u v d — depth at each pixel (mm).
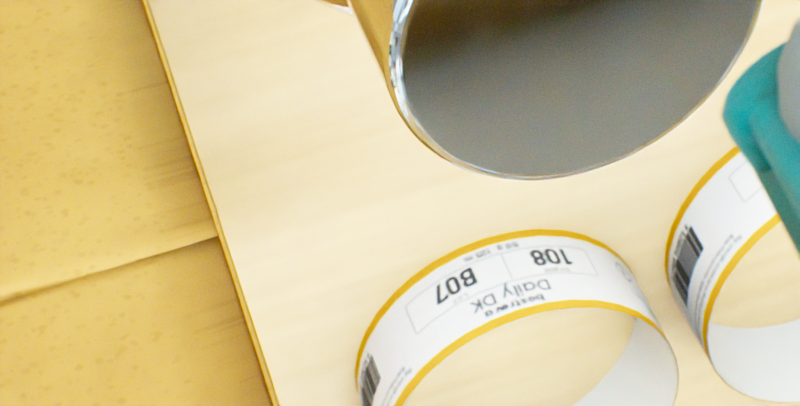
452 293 563
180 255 252
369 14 198
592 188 575
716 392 661
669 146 574
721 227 575
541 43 199
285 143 525
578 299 558
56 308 246
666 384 604
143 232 255
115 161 265
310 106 519
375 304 578
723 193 578
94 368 240
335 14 501
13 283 251
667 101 210
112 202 260
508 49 198
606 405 632
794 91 52
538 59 200
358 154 536
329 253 558
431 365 554
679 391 654
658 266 608
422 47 194
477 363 611
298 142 526
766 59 57
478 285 562
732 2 204
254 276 554
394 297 576
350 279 567
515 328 606
